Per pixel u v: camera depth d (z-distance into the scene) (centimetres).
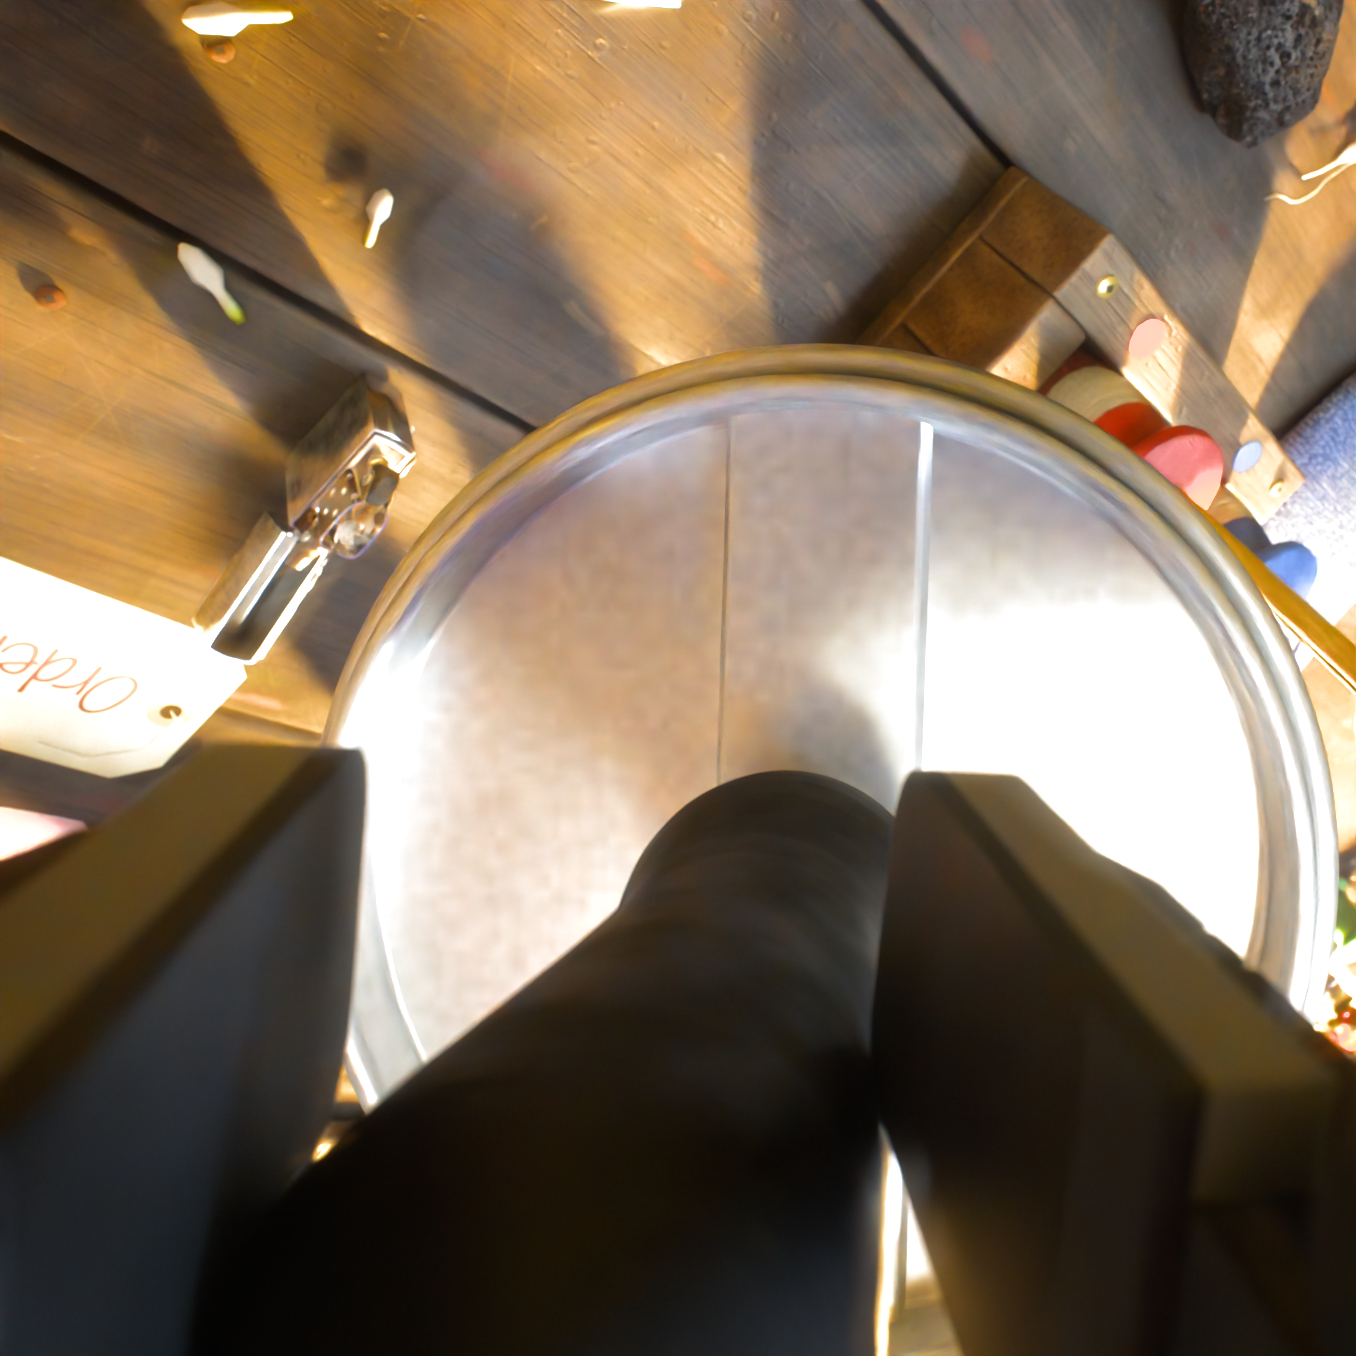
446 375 32.5
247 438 30.8
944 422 12.9
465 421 33.5
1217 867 13.6
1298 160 42.7
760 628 13.5
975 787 6.5
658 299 34.0
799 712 13.5
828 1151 5.5
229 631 31.0
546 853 13.8
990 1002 5.1
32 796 34.2
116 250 26.8
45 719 32.8
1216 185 41.5
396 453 29.3
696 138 31.7
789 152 33.2
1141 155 39.1
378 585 35.4
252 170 27.2
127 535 30.9
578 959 6.7
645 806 13.8
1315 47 34.6
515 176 30.0
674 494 13.8
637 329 34.3
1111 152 38.5
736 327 35.8
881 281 37.3
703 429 13.7
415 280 30.4
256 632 30.4
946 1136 5.6
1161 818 13.6
